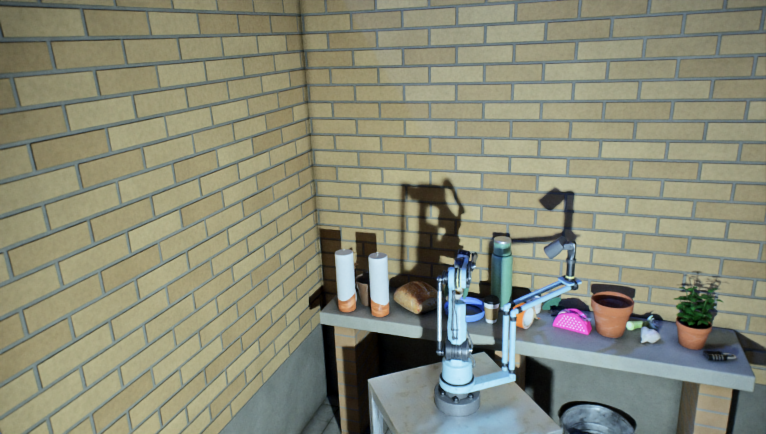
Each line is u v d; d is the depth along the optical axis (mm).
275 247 2434
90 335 1546
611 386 2528
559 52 2186
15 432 1369
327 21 2466
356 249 2769
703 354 2113
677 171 2173
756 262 2178
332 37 2479
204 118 1928
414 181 2553
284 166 2463
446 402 1910
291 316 2617
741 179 2110
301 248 2662
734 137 2076
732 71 2018
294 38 2465
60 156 1420
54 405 1461
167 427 1868
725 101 2052
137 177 1663
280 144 2418
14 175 1313
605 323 2224
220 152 2024
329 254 2832
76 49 1445
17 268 1338
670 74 2084
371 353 2797
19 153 1322
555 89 2231
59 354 1461
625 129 2188
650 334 2180
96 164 1523
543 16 2167
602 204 2302
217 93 1985
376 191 2634
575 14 2128
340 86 2537
